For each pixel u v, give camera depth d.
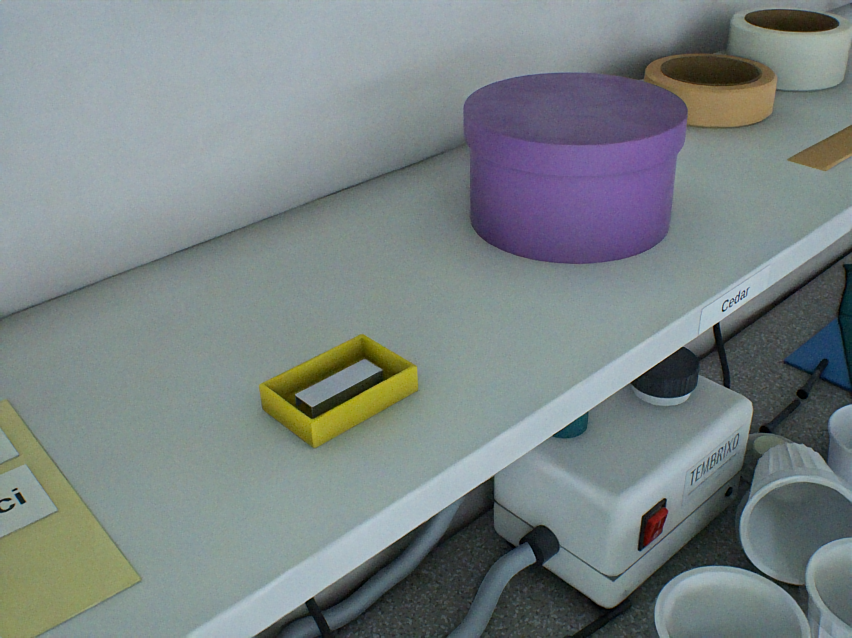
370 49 0.603
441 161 0.667
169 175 0.536
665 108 0.534
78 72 0.477
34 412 0.422
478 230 0.562
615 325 0.471
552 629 0.764
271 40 0.549
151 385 0.437
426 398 0.423
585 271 0.521
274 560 0.340
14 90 0.458
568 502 0.742
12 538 0.351
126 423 0.413
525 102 0.549
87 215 0.510
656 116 0.523
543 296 0.498
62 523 0.357
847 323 1.138
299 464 0.386
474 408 0.415
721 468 0.809
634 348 0.453
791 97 0.770
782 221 0.569
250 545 0.347
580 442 0.767
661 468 0.738
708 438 0.773
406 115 0.646
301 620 0.752
